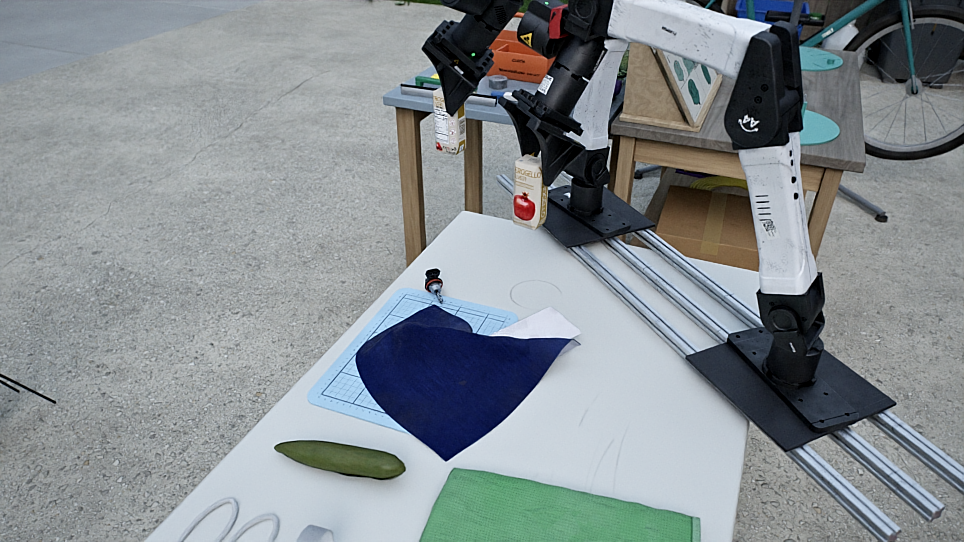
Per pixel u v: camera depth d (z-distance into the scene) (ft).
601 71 3.896
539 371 3.273
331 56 16.046
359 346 3.463
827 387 3.066
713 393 3.204
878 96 13.861
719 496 2.718
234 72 15.020
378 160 11.200
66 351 7.182
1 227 9.338
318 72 15.040
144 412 6.452
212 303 7.898
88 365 7.001
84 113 12.922
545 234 4.420
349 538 2.554
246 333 7.442
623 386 3.241
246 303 7.900
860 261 8.694
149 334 7.422
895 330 7.524
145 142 11.785
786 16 10.823
